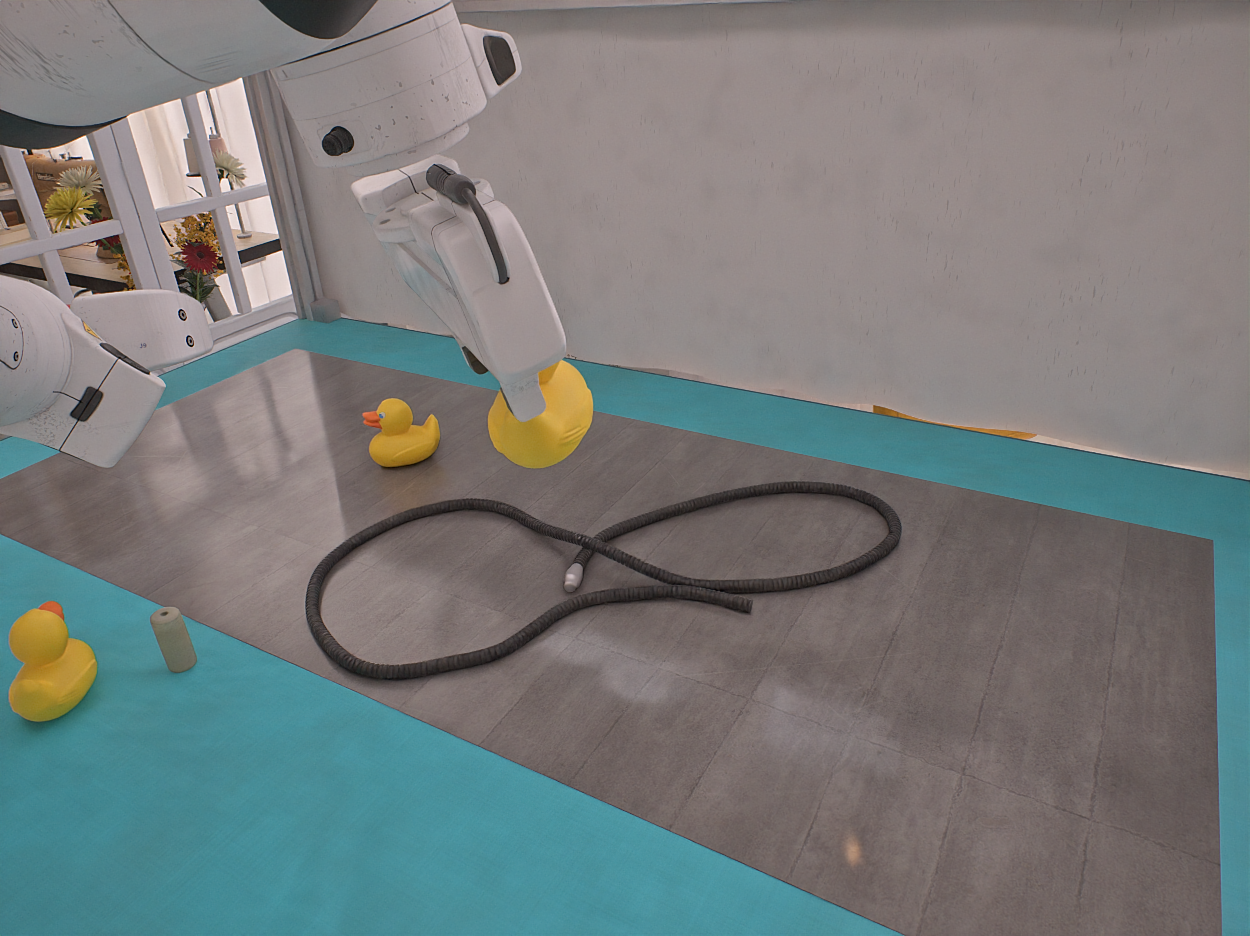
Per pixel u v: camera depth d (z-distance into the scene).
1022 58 0.957
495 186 1.385
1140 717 0.710
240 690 0.787
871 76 1.041
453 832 0.644
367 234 1.563
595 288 1.364
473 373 1.409
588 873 0.609
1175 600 0.835
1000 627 0.813
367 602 0.890
